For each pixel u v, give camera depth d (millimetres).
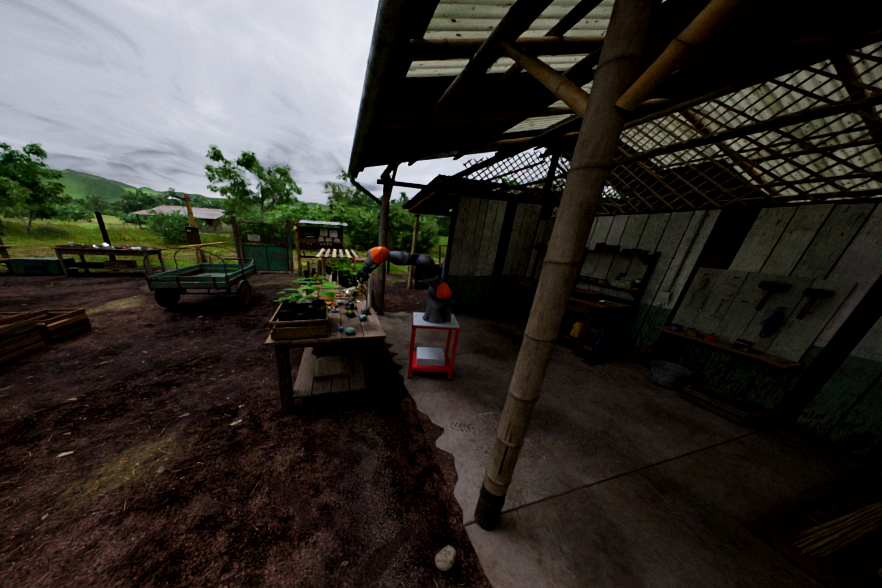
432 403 2038
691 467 1580
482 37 1260
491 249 4298
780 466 1628
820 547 1159
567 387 2380
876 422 1640
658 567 1074
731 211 2230
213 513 1175
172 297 3943
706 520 1273
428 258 1926
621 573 1046
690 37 481
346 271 3900
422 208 5938
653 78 541
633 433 1840
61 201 14572
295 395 1798
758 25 836
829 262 1789
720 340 2289
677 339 2598
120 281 5322
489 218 4077
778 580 1055
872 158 2733
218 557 1021
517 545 1122
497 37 1016
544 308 797
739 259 2189
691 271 2489
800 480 1534
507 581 1002
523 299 4558
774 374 1993
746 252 2151
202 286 3597
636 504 1332
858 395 1696
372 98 1449
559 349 3221
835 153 2801
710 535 1207
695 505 1345
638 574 1046
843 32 1798
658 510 1308
